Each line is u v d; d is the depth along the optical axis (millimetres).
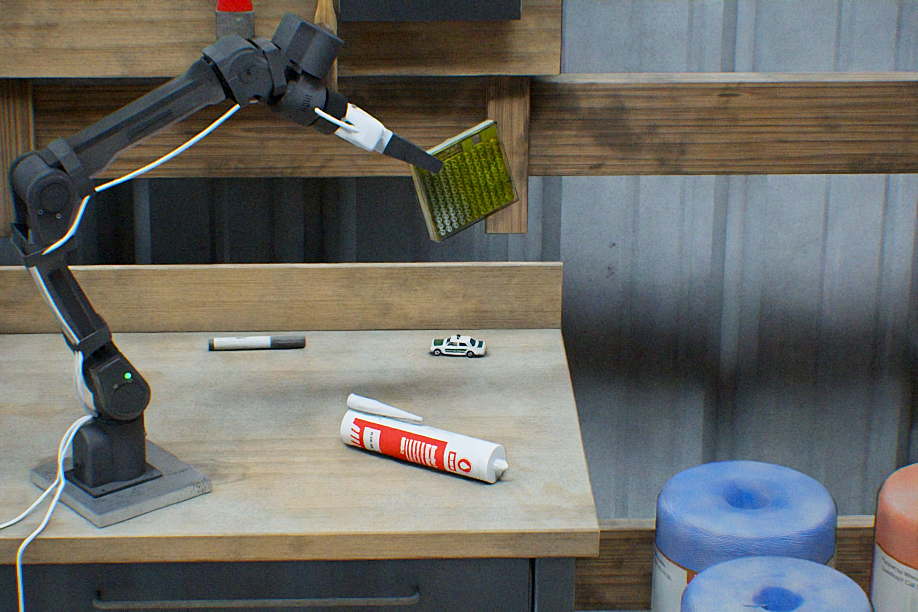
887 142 3852
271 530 3342
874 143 3852
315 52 3307
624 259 4128
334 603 3380
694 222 4107
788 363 4204
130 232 4105
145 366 3780
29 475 3472
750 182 4109
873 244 4131
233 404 3670
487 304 3890
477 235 4100
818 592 3580
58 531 3335
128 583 3395
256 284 3862
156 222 4066
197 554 3343
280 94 3322
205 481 3424
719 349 4223
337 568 3399
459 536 3349
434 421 3628
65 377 3745
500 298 3887
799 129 3839
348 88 3786
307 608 3420
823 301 4170
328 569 3399
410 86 3789
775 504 3808
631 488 4278
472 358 3815
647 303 4153
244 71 3268
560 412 3657
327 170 3833
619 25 3976
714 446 4289
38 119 3784
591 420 4228
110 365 3329
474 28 3724
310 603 3378
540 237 4137
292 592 3410
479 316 3897
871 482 4298
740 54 4035
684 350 4193
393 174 3839
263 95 3291
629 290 4149
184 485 3411
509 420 3633
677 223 4103
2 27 3694
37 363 3786
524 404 3679
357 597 3417
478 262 3874
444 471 3493
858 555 4115
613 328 4168
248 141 3810
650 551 4097
